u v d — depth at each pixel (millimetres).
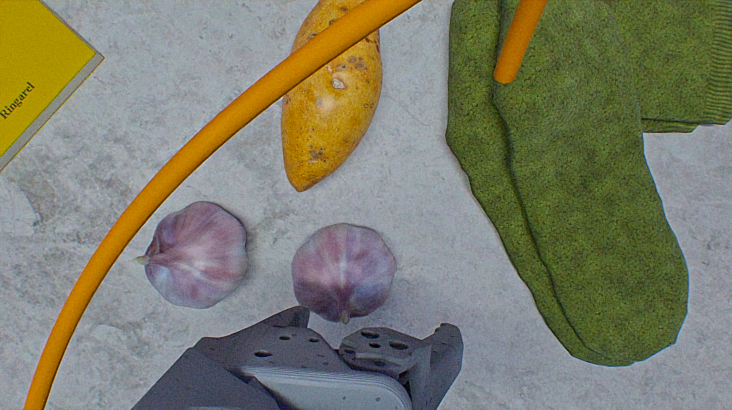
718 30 245
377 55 220
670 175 264
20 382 259
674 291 250
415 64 258
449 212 262
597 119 236
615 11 243
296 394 101
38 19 242
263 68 256
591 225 248
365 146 259
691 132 260
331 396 101
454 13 242
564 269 248
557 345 266
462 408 266
